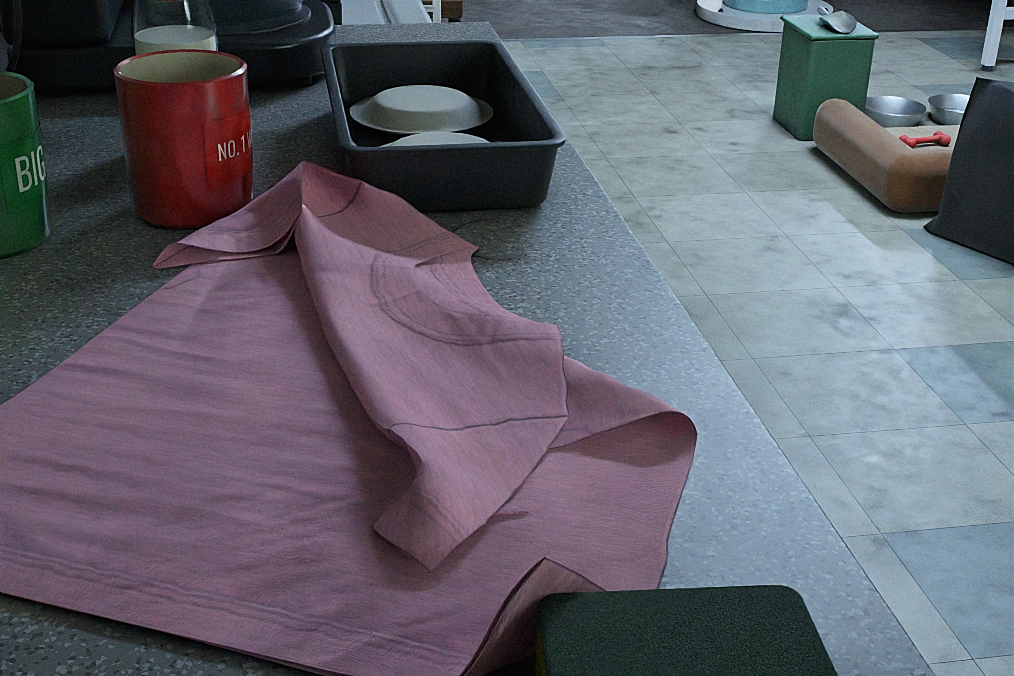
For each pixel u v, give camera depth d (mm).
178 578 515
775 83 4449
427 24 1333
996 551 2088
